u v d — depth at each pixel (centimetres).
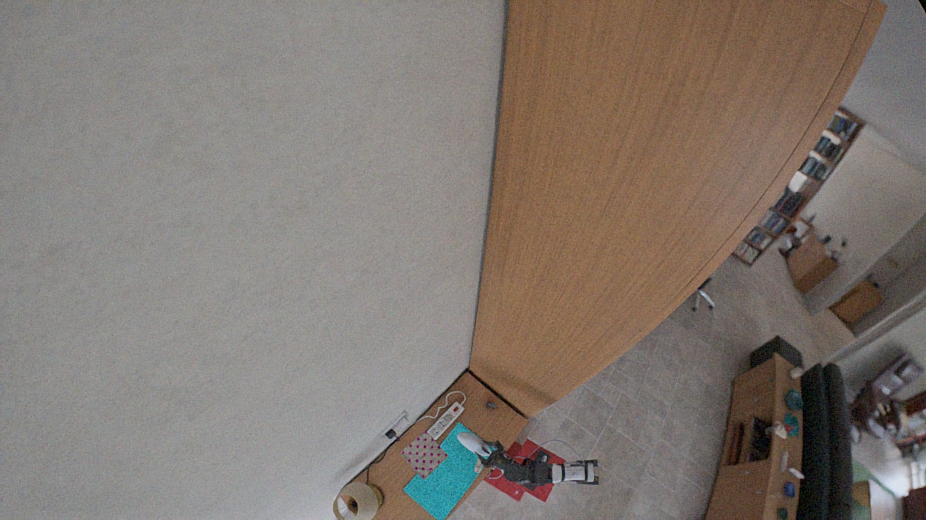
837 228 200.8
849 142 113.1
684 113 21.5
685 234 28.9
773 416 113.7
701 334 216.6
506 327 79.6
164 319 17.2
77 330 10.2
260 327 27.5
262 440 36.7
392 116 27.1
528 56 30.2
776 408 104.8
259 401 32.4
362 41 19.3
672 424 161.7
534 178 42.8
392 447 105.3
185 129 12.9
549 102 32.7
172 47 9.2
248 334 26.4
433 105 30.4
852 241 165.0
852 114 99.0
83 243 9.5
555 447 162.0
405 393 81.9
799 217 274.9
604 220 37.6
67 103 5.6
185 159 13.9
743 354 194.2
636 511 122.6
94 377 12.0
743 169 19.5
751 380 149.2
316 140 22.1
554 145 36.5
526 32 28.0
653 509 121.0
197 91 12.2
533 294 61.2
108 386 13.4
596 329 52.0
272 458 41.6
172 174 13.6
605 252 40.7
